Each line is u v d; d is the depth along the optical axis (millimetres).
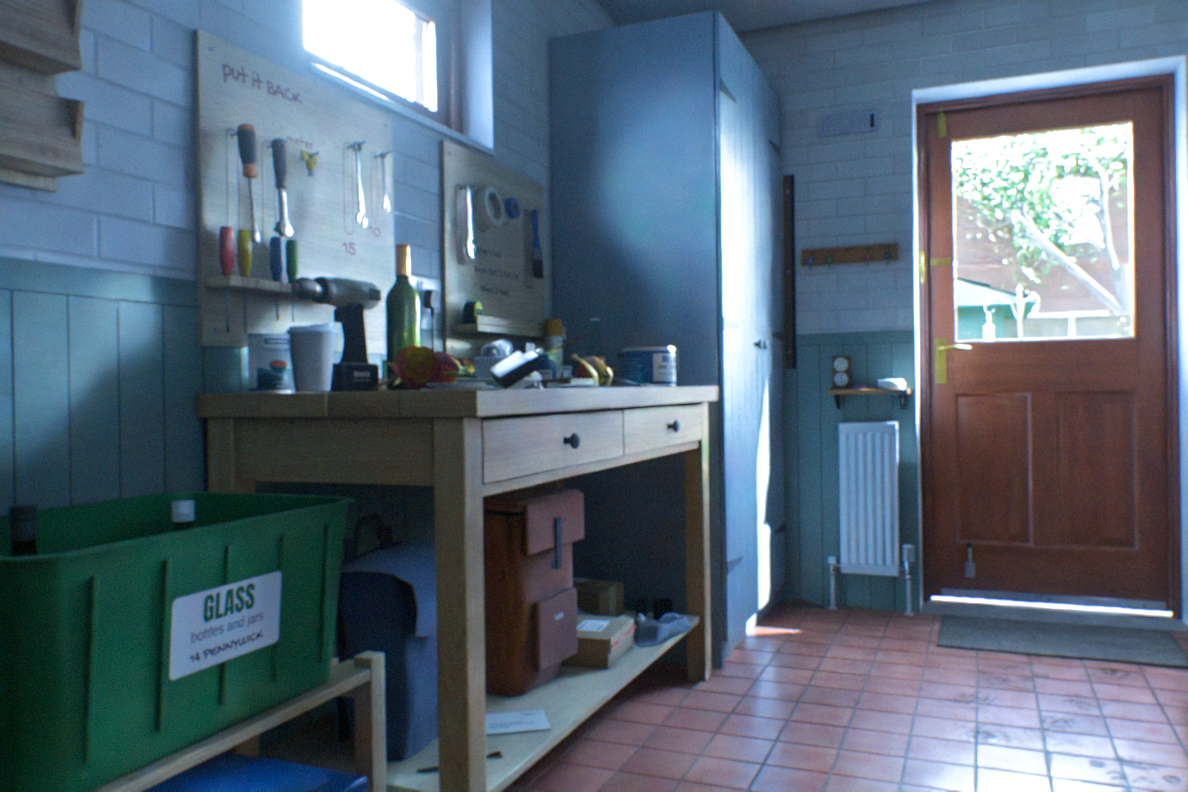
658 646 2517
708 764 2221
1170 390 3508
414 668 1757
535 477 1802
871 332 3724
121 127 1591
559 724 1944
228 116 1801
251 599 1252
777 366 3748
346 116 2139
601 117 3118
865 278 3734
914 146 3728
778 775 2152
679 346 3020
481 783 1563
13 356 1408
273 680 1312
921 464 3833
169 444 1675
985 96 3732
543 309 3093
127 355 1595
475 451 1559
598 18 3615
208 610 1182
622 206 3092
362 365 1925
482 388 1583
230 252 1742
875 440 3663
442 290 2535
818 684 2802
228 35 1822
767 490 3542
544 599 2129
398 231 2348
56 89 1480
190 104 1732
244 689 1265
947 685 2774
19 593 979
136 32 1623
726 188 3023
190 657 1160
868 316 3730
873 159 3719
